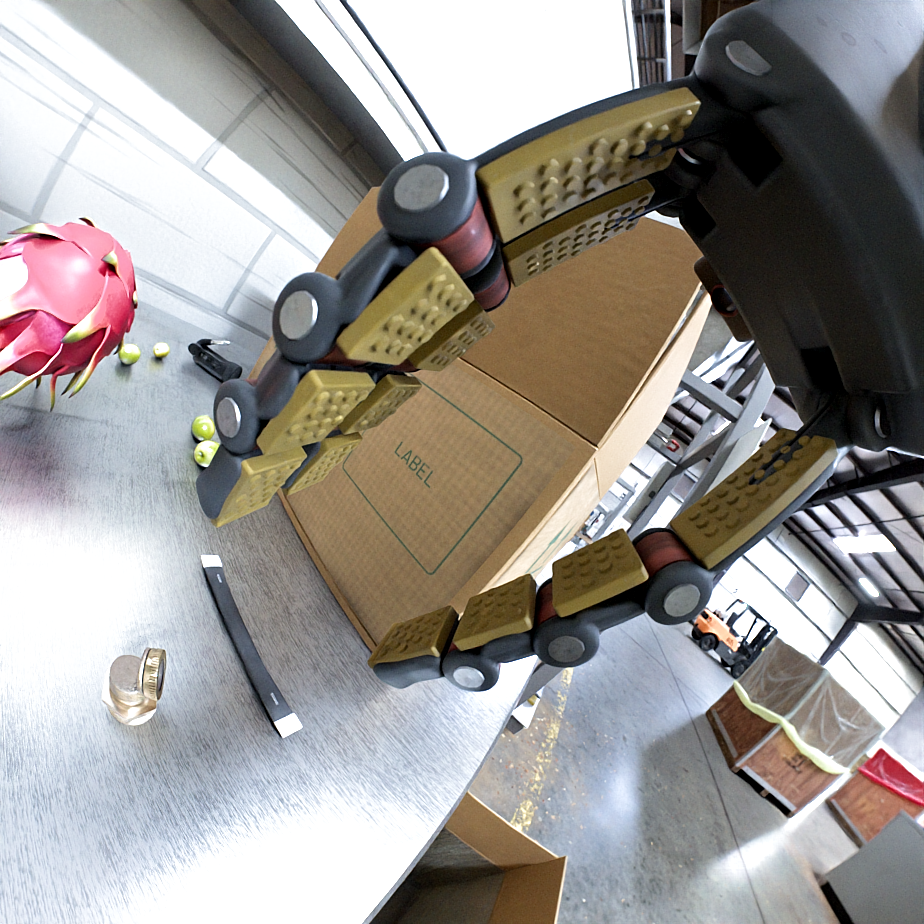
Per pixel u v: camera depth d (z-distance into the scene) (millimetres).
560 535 258
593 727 1390
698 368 1031
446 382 189
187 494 171
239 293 491
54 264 61
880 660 5911
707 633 7435
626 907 360
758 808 1013
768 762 1297
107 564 91
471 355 184
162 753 54
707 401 807
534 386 161
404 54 315
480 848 327
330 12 119
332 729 115
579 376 149
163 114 175
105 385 165
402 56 317
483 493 164
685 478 13688
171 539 136
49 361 78
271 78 237
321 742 105
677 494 13691
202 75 167
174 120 193
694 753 1553
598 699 1716
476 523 162
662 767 1250
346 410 59
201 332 441
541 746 1078
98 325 100
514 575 201
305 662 140
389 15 230
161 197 268
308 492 232
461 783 122
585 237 57
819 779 923
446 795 111
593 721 1447
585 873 494
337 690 137
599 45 444
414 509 182
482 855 323
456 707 176
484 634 62
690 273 121
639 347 134
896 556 4657
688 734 1824
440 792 111
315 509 224
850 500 5935
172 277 371
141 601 95
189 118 207
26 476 71
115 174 185
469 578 158
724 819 863
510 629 60
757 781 1274
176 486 168
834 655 7706
